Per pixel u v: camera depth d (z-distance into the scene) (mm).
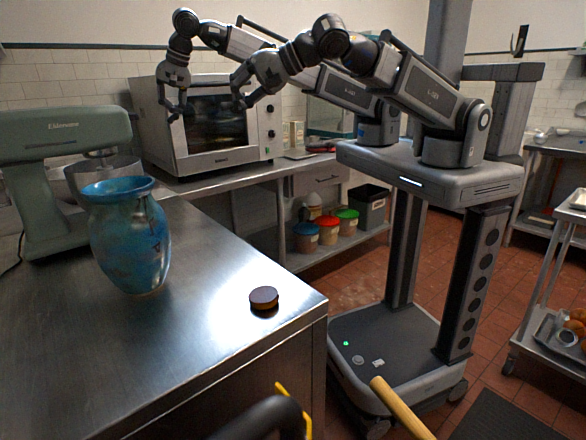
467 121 791
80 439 417
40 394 480
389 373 1234
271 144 1669
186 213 1137
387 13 2738
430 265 2397
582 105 2467
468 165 819
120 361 538
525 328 1399
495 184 825
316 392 775
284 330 616
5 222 1106
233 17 1927
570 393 1395
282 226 1818
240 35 809
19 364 534
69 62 1503
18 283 758
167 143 1395
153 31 1685
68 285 746
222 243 921
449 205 800
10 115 759
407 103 705
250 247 895
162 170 1698
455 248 2619
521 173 854
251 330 599
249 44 828
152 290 704
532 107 2758
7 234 1015
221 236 962
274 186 1867
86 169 1026
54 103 1515
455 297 1173
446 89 738
